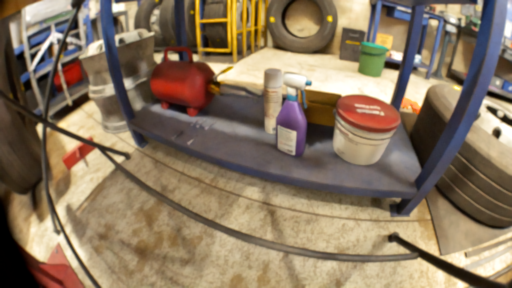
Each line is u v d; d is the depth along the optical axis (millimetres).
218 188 602
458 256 325
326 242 460
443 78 2318
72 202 259
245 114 784
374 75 1890
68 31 231
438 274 295
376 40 2144
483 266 240
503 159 347
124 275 187
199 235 421
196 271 312
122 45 616
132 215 387
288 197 610
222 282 306
